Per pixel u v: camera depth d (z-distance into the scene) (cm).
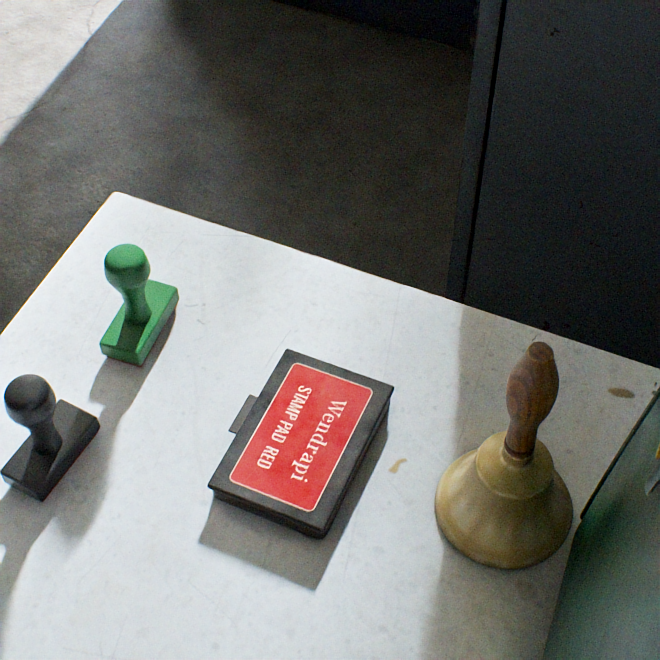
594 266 101.4
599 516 52.7
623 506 47.2
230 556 60.8
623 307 104.0
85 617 58.5
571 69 85.5
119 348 67.8
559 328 110.5
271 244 75.6
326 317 71.5
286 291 72.9
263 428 64.2
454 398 67.3
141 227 76.8
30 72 206.8
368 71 205.7
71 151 192.5
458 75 204.7
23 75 206.2
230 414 66.8
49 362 69.4
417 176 187.6
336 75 205.0
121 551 61.0
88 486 63.7
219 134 194.8
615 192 93.3
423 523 61.9
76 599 59.2
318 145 192.7
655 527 39.7
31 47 211.7
